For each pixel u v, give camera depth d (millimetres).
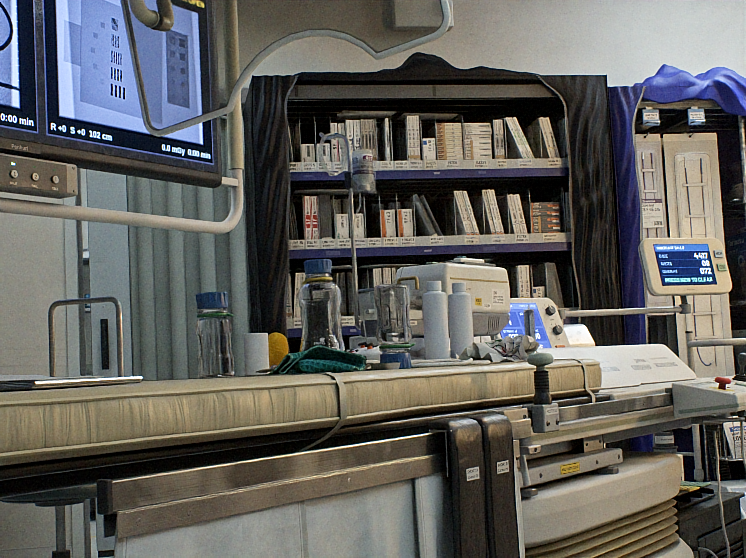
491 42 5704
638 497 2340
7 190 2413
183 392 1305
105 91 2641
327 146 4761
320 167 4728
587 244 4855
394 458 1493
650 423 2451
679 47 5879
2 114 2390
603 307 4826
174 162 2816
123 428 1229
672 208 5069
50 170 2470
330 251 4700
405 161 4793
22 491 1224
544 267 4912
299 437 1515
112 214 2657
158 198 5421
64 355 5222
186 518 1164
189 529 1174
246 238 5455
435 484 1573
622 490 2267
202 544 1192
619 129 4927
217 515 1202
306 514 1344
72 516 5160
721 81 5029
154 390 1278
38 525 5143
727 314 5065
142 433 1249
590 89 4930
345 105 5264
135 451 1279
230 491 1222
